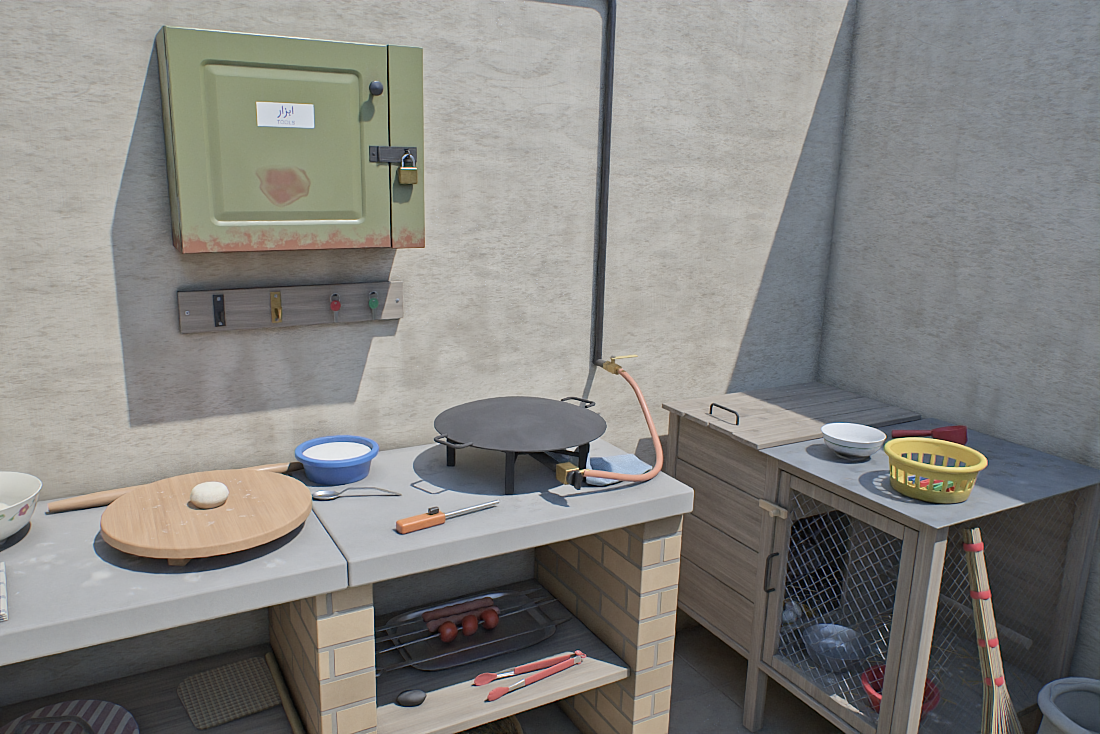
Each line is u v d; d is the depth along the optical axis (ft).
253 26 5.772
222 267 6.026
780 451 6.898
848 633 7.455
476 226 6.901
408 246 6.074
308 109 5.532
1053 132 6.783
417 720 5.919
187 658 6.548
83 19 5.297
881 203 8.291
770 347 8.810
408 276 6.716
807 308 8.942
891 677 6.101
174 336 5.975
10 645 4.241
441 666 6.531
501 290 7.143
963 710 6.730
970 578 5.822
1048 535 6.973
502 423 6.155
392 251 6.606
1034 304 7.054
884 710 6.187
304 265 6.302
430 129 6.532
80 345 5.701
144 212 5.707
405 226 6.030
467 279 6.969
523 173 6.997
